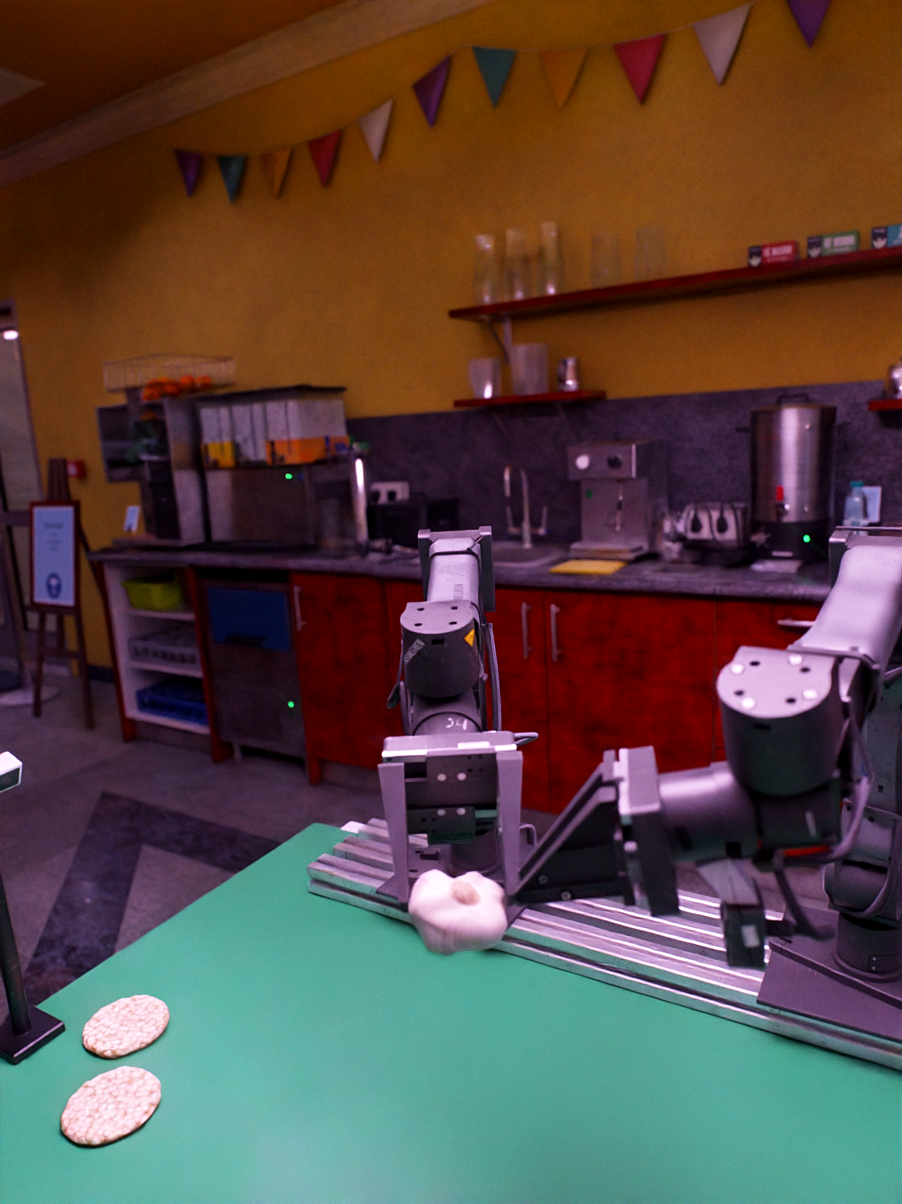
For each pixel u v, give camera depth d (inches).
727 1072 30.22
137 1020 34.29
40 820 118.06
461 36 112.12
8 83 133.58
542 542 117.14
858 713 22.08
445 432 126.31
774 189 96.21
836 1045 30.75
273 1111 29.68
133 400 134.57
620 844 19.28
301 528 126.94
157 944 40.24
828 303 95.82
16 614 174.15
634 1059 31.16
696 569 91.47
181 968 38.27
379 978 36.80
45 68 130.15
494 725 38.36
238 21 119.80
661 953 34.93
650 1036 32.29
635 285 98.68
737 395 102.92
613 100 103.54
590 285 110.18
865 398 95.51
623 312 108.64
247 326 143.28
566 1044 32.15
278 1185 26.63
